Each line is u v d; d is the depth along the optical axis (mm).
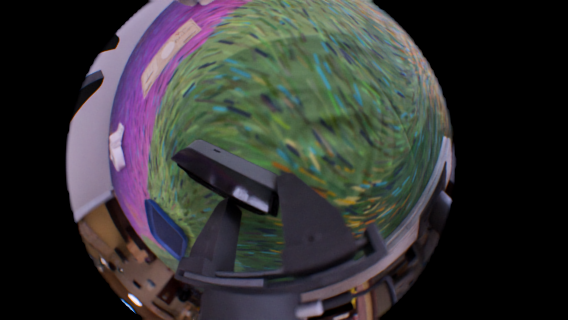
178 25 94
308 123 110
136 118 163
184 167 101
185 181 161
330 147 111
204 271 57
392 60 53
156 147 162
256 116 119
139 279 1320
